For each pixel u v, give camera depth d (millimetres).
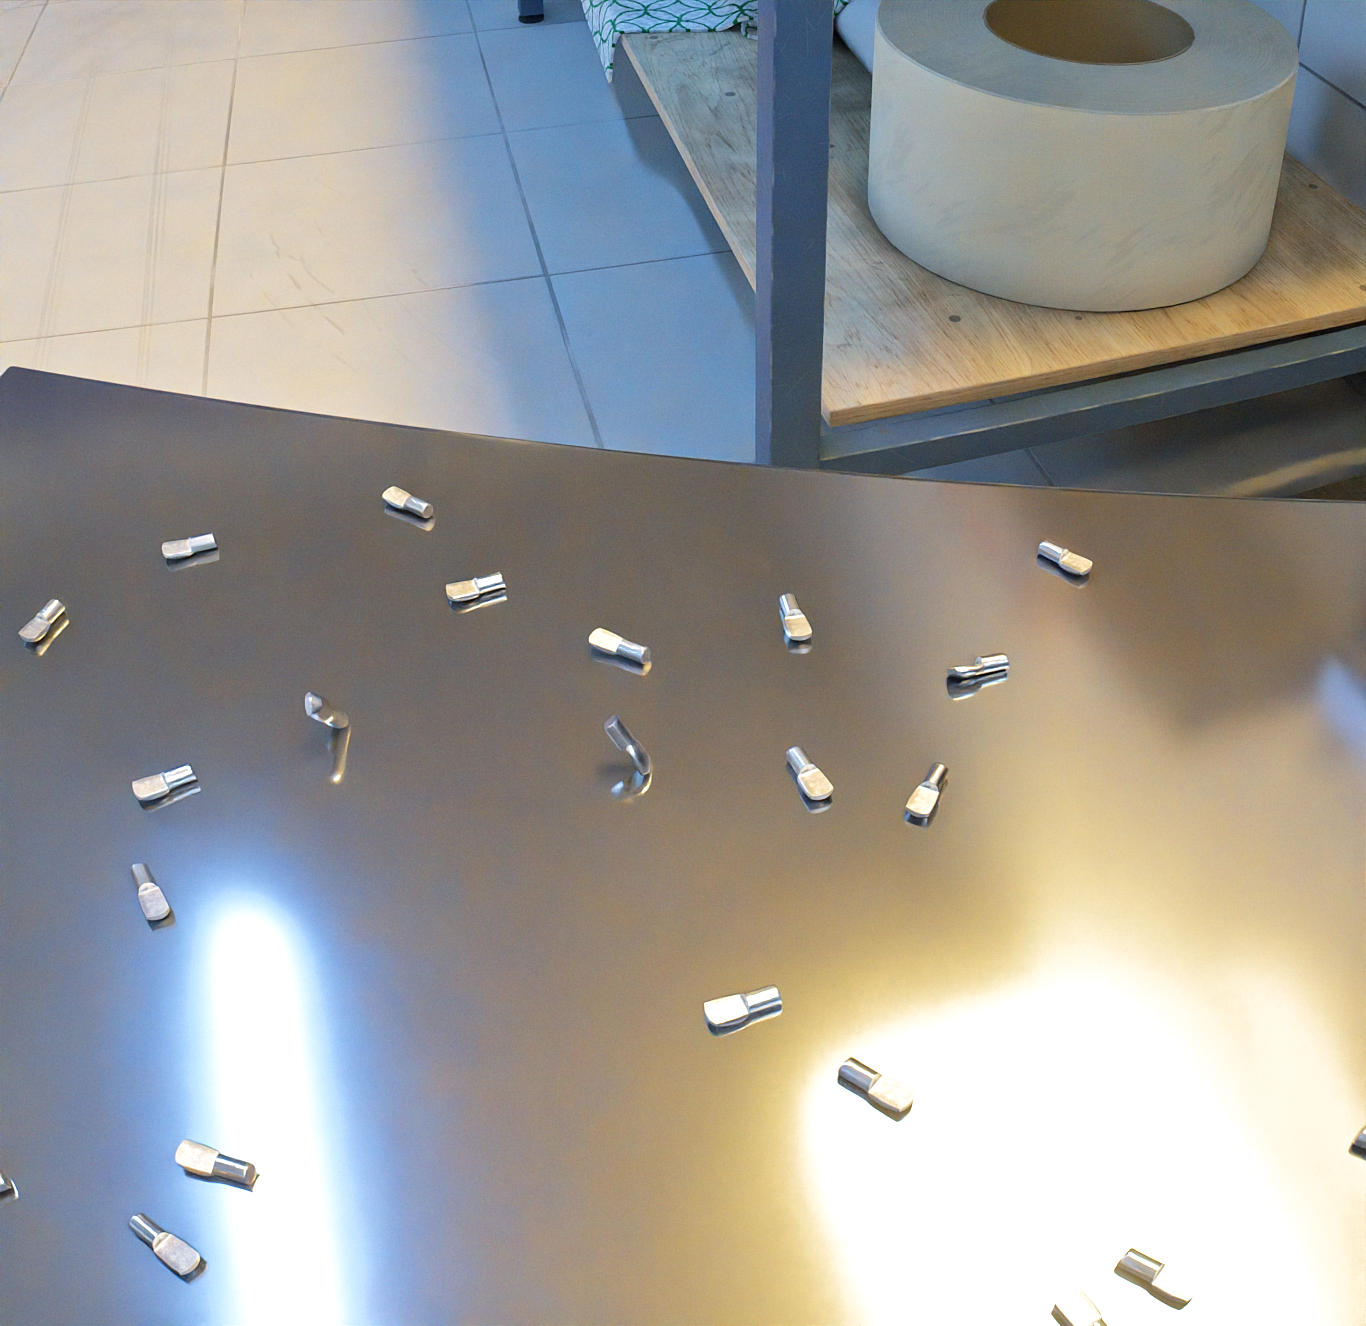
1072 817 343
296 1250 224
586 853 329
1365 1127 251
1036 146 1204
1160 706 378
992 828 340
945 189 1270
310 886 312
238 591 405
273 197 1841
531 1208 241
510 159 1963
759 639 401
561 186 1893
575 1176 249
